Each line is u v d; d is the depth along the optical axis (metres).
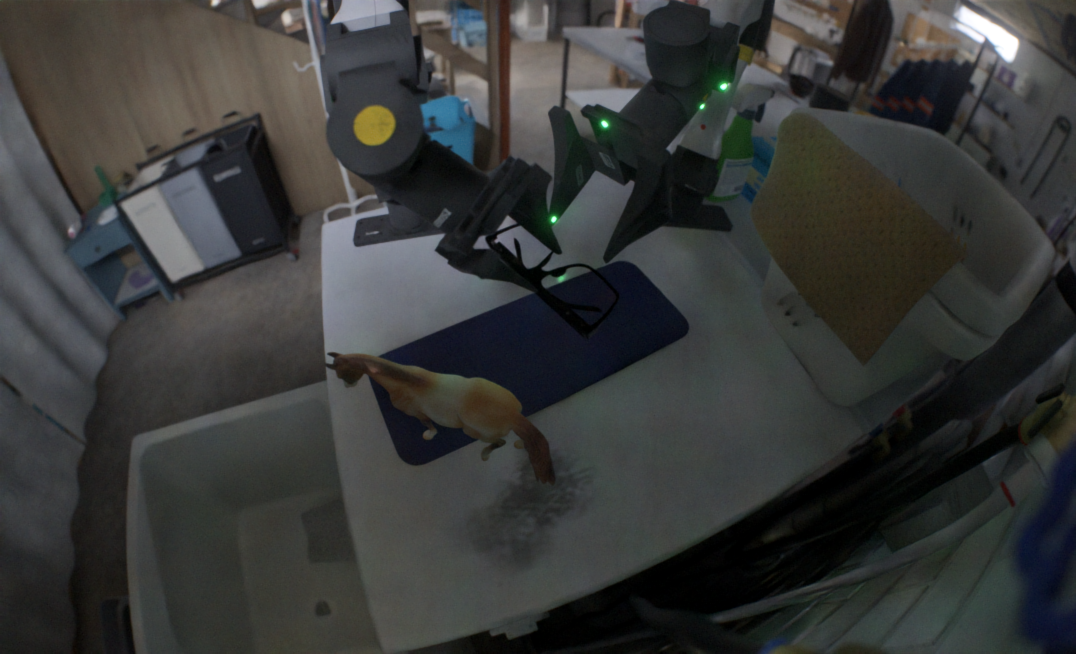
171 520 0.555
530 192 0.289
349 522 0.407
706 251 0.691
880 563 0.213
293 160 1.974
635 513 0.429
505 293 0.612
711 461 0.466
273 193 1.895
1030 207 2.122
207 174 1.465
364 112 0.203
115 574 0.957
